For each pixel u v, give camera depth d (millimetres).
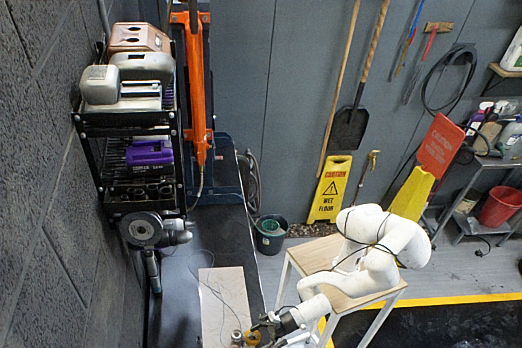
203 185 1811
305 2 1951
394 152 2761
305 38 2089
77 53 763
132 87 730
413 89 2381
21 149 484
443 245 3161
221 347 1263
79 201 706
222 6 1934
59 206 602
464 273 2969
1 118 439
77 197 696
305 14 1995
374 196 3104
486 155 2285
